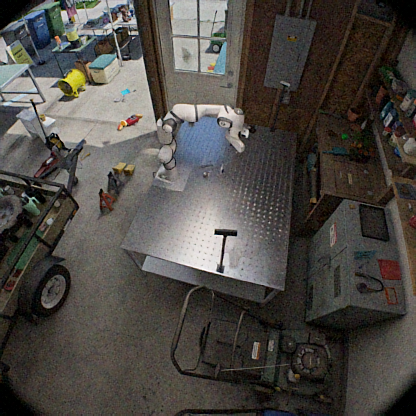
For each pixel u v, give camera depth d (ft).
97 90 14.782
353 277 5.182
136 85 15.011
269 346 6.316
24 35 16.829
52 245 7.337
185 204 6.836
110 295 7.831
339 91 8.499
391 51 6.777
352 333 6.665
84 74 15.159
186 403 6.163
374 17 5.920
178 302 7.745
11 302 5.899
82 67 14.721
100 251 8.706
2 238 7.226
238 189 7.148
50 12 18.442
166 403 6.151
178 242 6.177
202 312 7.578
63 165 9.460
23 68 11.819
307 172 9.869
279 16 6.528
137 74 15.833
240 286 7.317
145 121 12.899
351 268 5.301
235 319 7.463
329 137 7.991
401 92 5.848
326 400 5.688
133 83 15.160
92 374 6.491
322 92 8.453
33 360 6.569
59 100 14.281
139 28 7.852
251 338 6.308
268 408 5.608
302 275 8.252
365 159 7.206
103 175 10.746
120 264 8.441
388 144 6.006
